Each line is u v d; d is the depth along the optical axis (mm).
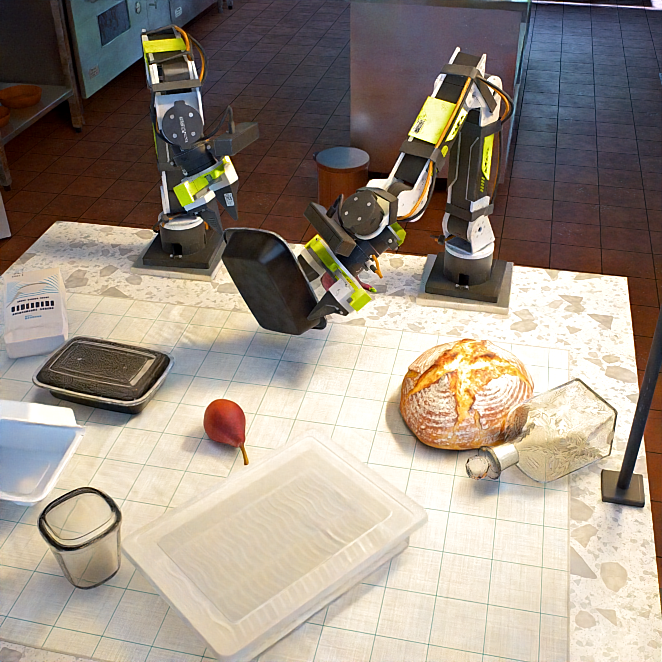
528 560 1173
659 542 2233
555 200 3848
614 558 1175
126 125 4645
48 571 1167
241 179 4065
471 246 1640
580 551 1187
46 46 4392
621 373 1511
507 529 1220
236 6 6623
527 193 3908
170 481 1306
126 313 1683
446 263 1704
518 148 4325
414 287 1750
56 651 1065
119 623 1098
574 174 4069
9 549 1200
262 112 4771
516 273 1790
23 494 1283
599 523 1228
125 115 4767
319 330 1628
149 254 1812
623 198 3858
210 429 1339
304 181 4038
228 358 1559
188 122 1316
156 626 1094
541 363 1535
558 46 5703
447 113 1438
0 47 4456
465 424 1314
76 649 1067
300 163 4205
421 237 3583
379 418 1419
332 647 1066
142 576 1159
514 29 3286
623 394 1464
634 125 4562
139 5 4961
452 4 3278
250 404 1453
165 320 1662
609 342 1587
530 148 4323
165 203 1743
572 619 1096
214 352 1575
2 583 1151
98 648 1068
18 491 1287
